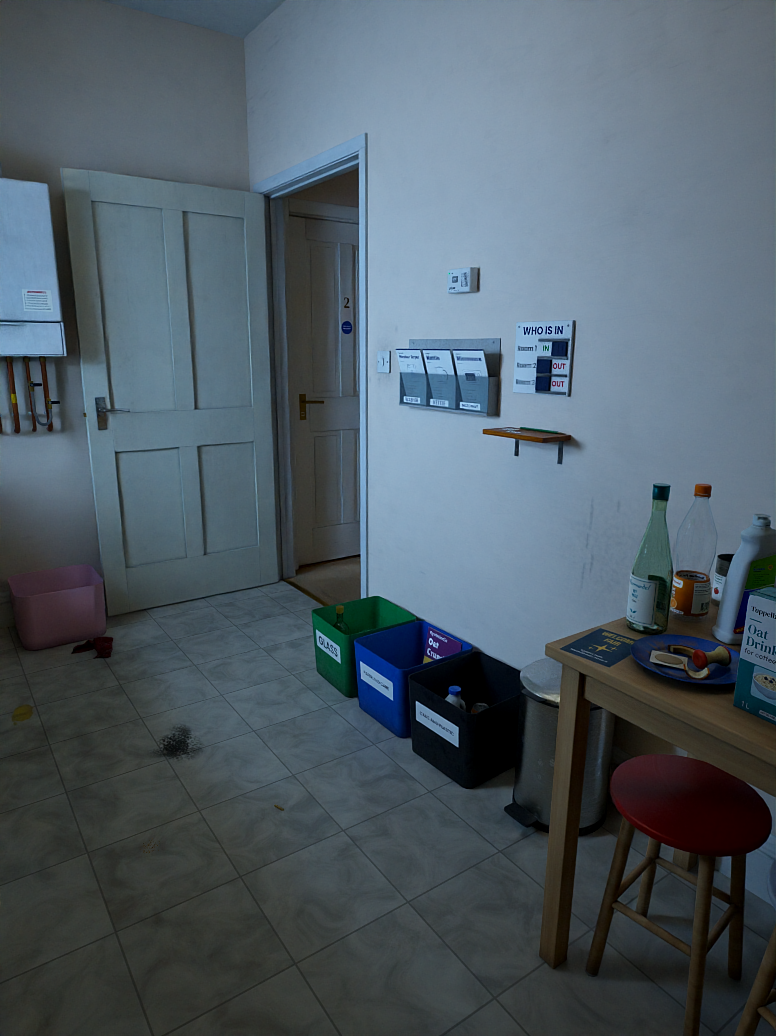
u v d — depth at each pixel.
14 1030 1.313
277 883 1.687
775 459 1.497
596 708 1.760
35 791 2.030
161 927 1.555
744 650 1.048
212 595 3.654
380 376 2.723
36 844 1.812
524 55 1.909
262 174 3.324
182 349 3.269
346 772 2.134
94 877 1.701
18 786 2.052
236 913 1.596
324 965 1.462
